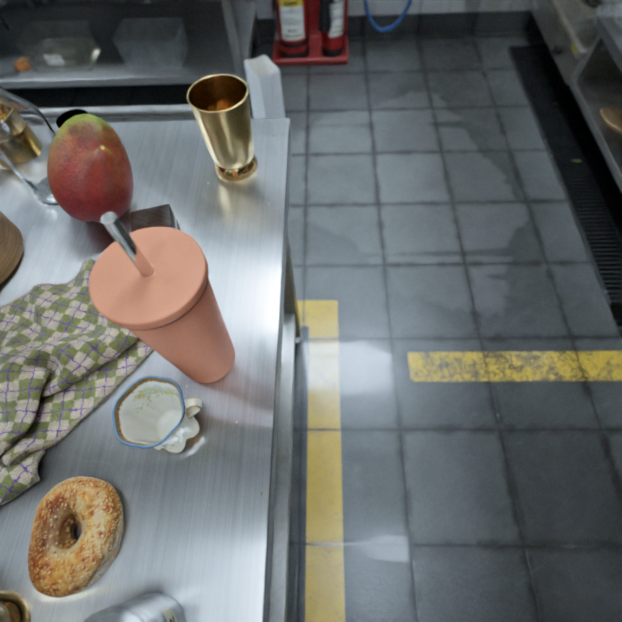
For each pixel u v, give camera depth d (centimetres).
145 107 71.8
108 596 36.1
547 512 108.2
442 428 119.6
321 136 182.8
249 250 54.0
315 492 112.4
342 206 162.4
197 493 39.9
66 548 35.9
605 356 128.6
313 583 102.4
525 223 155.2
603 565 102.1
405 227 156.2
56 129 67.3
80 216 51.8
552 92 192.7
